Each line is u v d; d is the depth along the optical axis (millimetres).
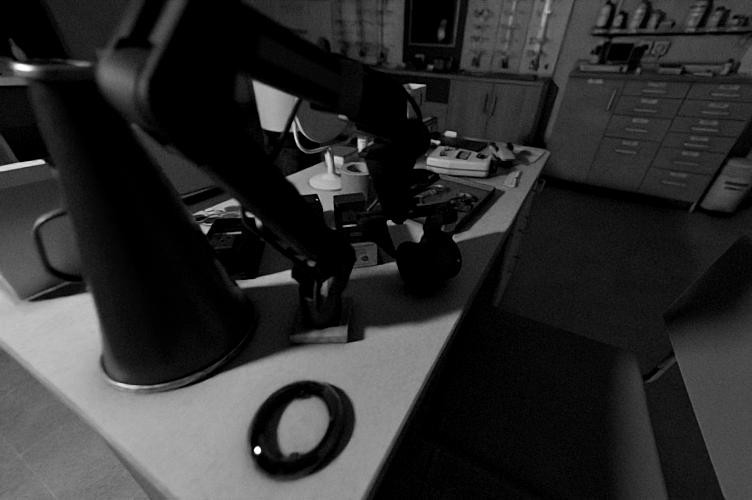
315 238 408
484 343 843
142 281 375
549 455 630
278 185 339
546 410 702
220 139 282
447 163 1066
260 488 341
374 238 557
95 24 3352
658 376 794
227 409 407
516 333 876
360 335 507
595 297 1721
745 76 2205
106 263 361
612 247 2138
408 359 473
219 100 253
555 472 608
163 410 406
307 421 396
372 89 394
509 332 878
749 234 614
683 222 2456
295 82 313
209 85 245
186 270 401
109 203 341
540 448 640
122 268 365
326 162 1129
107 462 1032
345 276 465
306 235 395
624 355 832
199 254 417
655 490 596
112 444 378
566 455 632
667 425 1179
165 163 1137
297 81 315
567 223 2394
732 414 502
